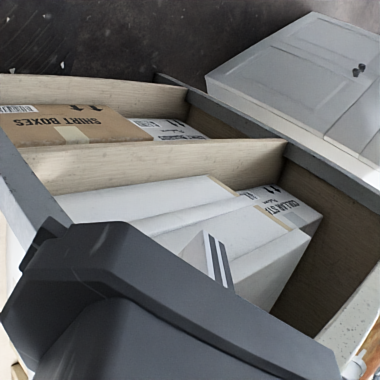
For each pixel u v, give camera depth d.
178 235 0.465
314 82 1.196
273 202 0.794
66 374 0.058
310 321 0.897
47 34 0.816
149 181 0.574
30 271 0.078
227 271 0.144
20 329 0.085
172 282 0.089
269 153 0.817
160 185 0.576
